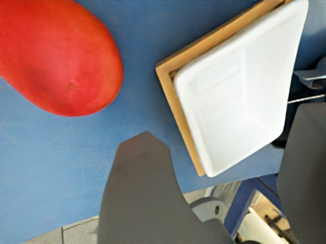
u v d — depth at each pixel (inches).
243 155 7.16
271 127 7.27
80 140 6.23
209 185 10.97
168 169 2.38
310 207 3.60
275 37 5.19
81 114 4.09
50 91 3.36
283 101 6.32
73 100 3.57
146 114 6.74
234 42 4.46
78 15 3.44
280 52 5.35
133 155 2.94
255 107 7.09
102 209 2.12
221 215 11.77
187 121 5.25
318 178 3.23
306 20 7.53
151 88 6.30
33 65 3.16
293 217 4.16
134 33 5.26
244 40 4.48
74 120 5.82
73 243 53.30
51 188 6.74
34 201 6.75
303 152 3.52
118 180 2.47
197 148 5.94
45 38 3.12
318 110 3.20
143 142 3.25
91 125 6.11
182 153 8.62
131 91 6.07
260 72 6.05
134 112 6.50
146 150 2.97
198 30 5.96
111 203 2.13
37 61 3.14
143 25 5.26
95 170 7.10
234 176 11.58
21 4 3.18
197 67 4.36
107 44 3.68
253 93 6.73
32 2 3.22
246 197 56.03
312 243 3.94
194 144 6.42
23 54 3.13
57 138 5.90
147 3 5.05
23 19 3.11
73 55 3.25
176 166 8.92
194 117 5.09
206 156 6.23
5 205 6.43
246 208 57.30
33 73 3.20
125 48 5.36
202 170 7.38
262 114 7.12
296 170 3.81
